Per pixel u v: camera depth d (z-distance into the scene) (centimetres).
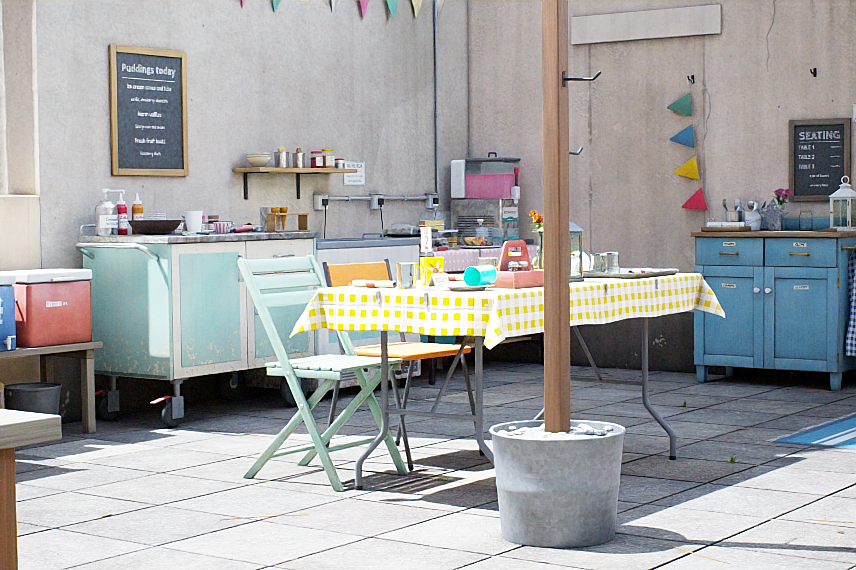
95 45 769.5
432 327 528.7
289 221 890.0
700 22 927.8
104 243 729.5
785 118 901.9
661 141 949.6
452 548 474.8
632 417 756.6
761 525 502.2
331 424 637.4
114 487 582.5
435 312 528.2
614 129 968.2
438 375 946.3
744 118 916.9
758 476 590.9
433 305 529.0
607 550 469.4
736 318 877.4
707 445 666.7
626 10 958.9
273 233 778.4
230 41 847.2
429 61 995.2
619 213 969.1
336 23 919.5
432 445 675.5
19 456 656.2
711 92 928.4
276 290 782.9
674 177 945.7
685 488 568.5
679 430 710.8
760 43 908.5
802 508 528.7
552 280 483.6
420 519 518.5
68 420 761.4
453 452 656.2
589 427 493.8
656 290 605.4
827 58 885.1
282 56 881.7
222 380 824.4
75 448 676.2
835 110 884.0
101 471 617.6
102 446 681.0
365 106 943.5
